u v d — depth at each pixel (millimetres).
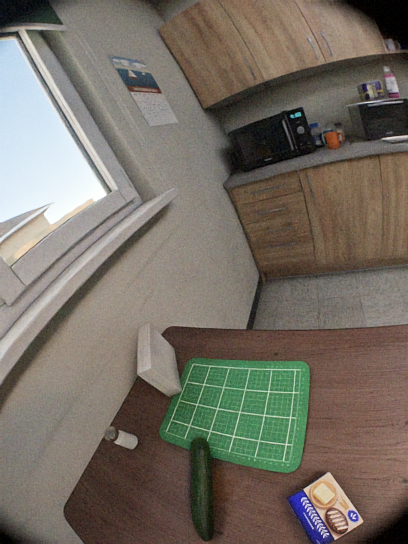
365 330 335
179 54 863
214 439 321
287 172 1012
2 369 235
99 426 429
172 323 718
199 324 857
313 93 954
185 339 579
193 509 202
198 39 756
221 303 1037
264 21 557
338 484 166
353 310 1069
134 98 614
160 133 744
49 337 375
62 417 357
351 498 137
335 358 333
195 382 447
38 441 293
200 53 829
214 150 1181
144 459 334
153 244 675
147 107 676
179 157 846
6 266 343
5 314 346
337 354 336
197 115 1050
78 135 517
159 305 674
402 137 613
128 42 570
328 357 343
